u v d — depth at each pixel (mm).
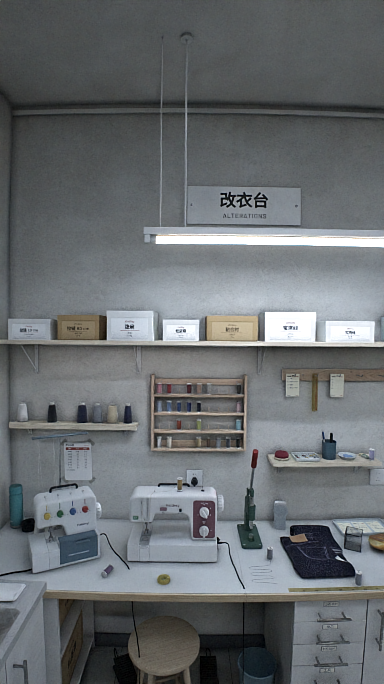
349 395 2014
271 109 1959
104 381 2013
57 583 1485
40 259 1996
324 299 2000
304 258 1994
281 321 1791
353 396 2014
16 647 1127
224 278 1997
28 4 1313
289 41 1506
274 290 1999
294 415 2017
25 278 1998
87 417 1970
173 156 1980
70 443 2020
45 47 1541
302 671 1464
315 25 1414
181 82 1791
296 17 1378
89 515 1694
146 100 1940
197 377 2012
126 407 1953
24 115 1974
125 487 2028
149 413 2017
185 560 1641
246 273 1997
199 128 1976
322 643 1417
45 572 1553
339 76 1717
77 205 1988
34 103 1951
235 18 1392
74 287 1999
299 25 1418
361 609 1457
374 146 1977
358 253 1993
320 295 1999
